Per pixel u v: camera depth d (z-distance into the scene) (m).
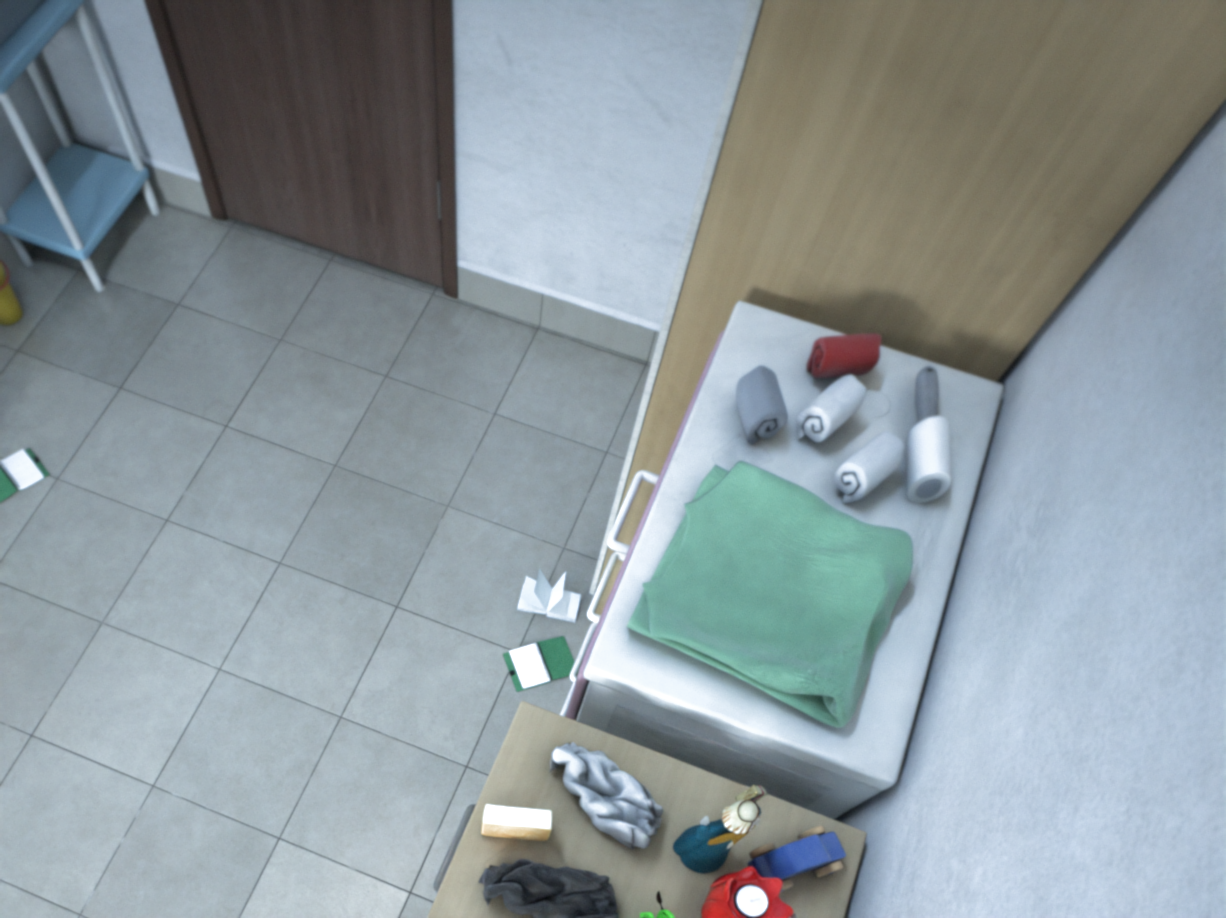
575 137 1.705
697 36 1.466
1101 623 0.597
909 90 0.790
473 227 1.989
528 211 1.895
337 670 1.853
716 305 1.072
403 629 1.888
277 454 2.030
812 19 0.770
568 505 1.997
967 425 0.959
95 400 2.072
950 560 0.902
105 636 1.870
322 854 1.723
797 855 0.775
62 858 1.712
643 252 1.877
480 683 1.849
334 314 2.169
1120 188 0.795
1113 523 0.635
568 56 1.575
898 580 0.844
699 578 0.878
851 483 0.894
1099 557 0.636
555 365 2.128
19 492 1.985
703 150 1.632
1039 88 0.751
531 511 1.990
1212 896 0.405
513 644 1.880
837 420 0.902
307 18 1.700
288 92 1.862
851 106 0.819
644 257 1.887
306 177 2.046
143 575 1.920
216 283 2.195
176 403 2.073
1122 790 0.502
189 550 1.943
